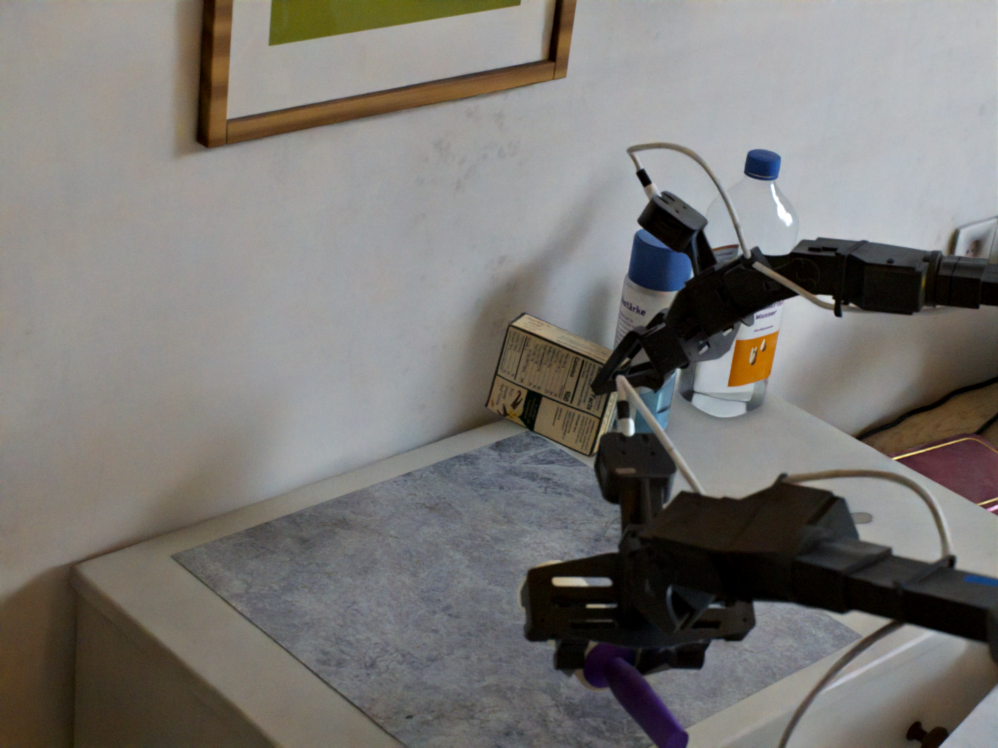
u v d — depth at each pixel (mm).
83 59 1496
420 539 1767
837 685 1646
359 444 1883
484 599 1694
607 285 2040
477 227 1870
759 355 2013
